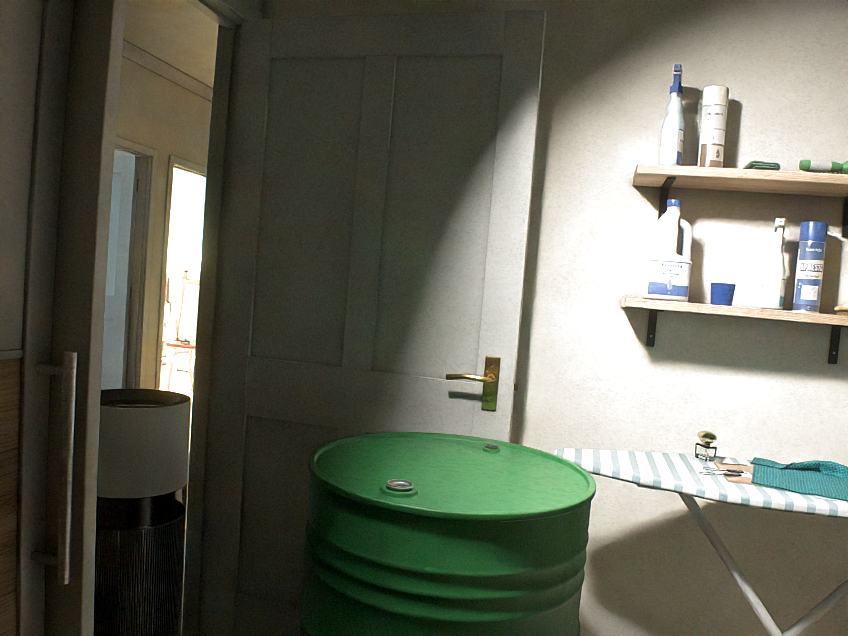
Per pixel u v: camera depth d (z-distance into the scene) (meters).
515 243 1.784
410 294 1.880
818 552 1.747
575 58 1.860
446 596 1.088
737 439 1.790
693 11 1.778
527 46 1.757
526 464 1.457
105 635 1.345
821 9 1.697
